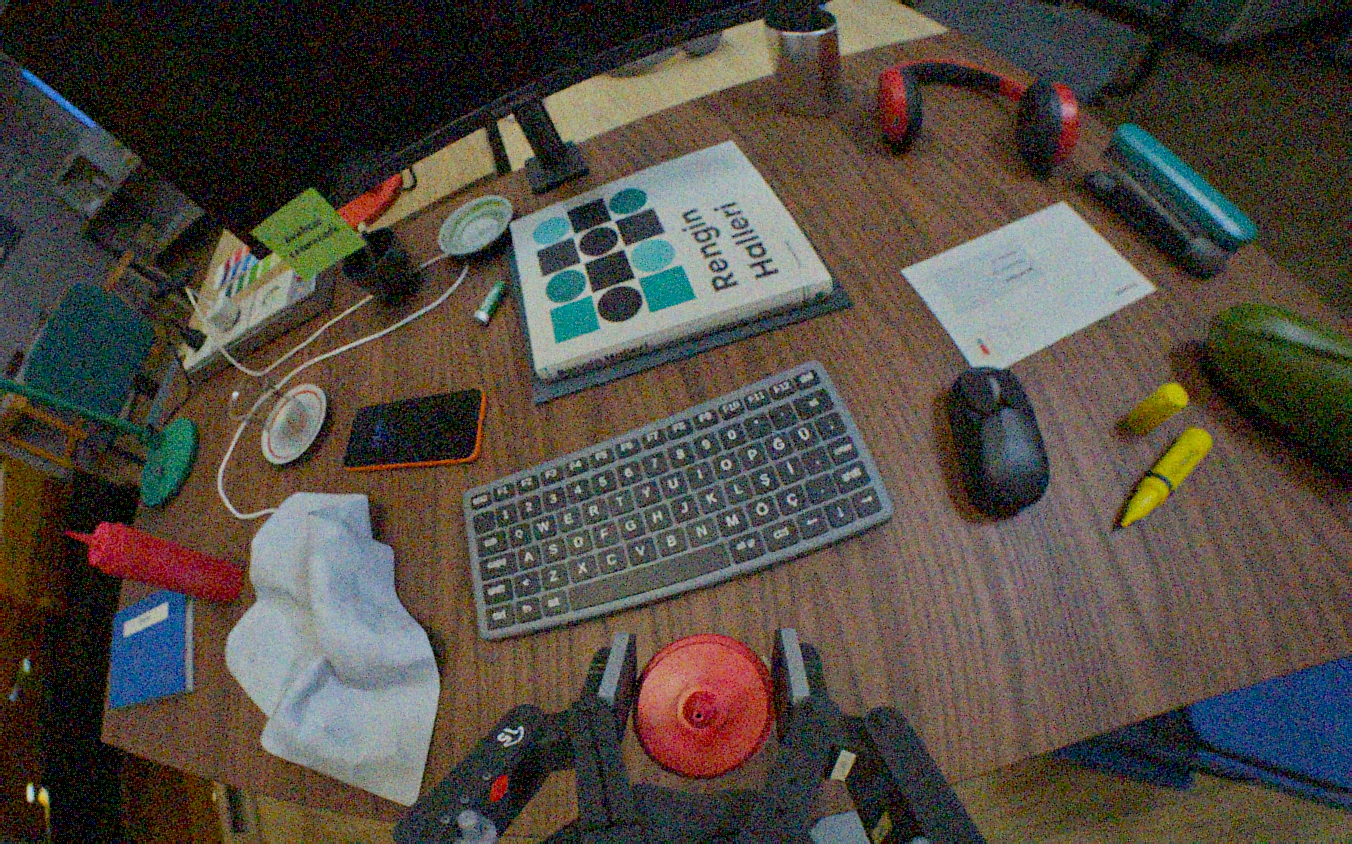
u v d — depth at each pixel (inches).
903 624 7.79
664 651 6.24
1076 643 4.50
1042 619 5.32
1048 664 4.87
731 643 5.68
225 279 37.99
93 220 124.07
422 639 14.19
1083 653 4.30
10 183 110.31
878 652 7.97
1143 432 4.12
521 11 9.61
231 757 17.86
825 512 9.56
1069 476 5.59
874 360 10.19
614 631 12.19
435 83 11.68
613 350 14.47
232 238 42.14
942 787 2.09
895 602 8.10
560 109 23.89
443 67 11.23
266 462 24.06
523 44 10.46
